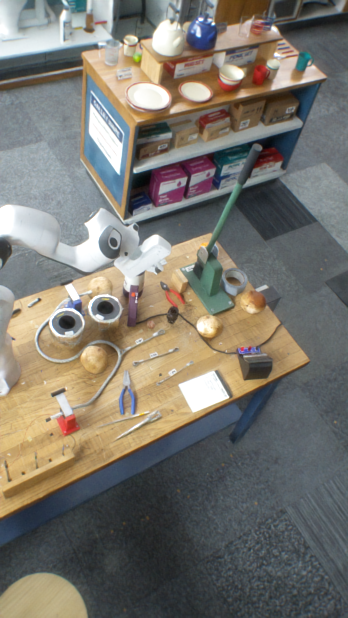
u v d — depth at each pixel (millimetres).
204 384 2073
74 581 2412
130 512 2618
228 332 2242
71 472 1817
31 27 4483
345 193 4261
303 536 2666
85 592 2393
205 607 2424
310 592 2521
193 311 2281
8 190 3768
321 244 3887
